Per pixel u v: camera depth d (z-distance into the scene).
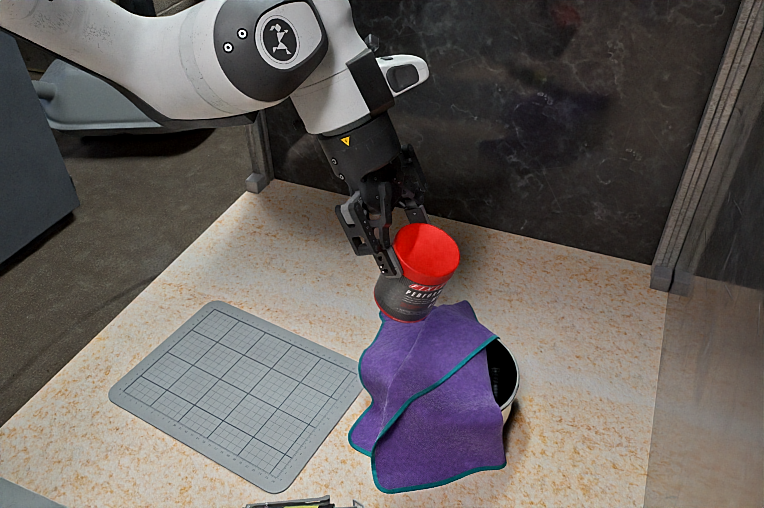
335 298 1.007
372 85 0.590
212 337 0.943
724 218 0.688
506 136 1.016
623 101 0.911
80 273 2.251
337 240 1.120
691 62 0.846
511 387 0.833
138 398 0.860
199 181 2.693
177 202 2.577
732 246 0.609
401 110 1.064
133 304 1.004
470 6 0.915
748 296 0.500
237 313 0.981
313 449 0.795
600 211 1.031
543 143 0.998
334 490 0.755
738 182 0.663
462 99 1.008
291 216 1.177
